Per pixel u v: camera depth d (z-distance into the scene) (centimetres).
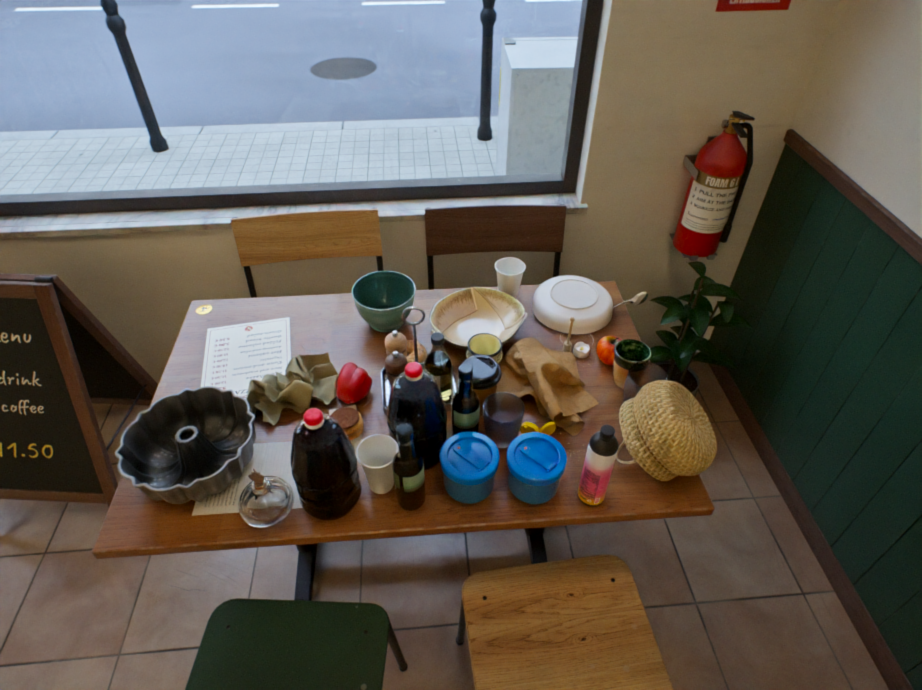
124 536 114.0
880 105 155.7
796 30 172.2
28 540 194.5
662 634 173.3
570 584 137.5
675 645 171.1
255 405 133.9
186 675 165.1
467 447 118.0
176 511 118.0
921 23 142.2
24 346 160.4
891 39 151.1
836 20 169.8
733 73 179.0
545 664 125.0
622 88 179.1
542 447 118.1
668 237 217.4
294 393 134.1
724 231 198.1
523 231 199.6
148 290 213.2
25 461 179.3
